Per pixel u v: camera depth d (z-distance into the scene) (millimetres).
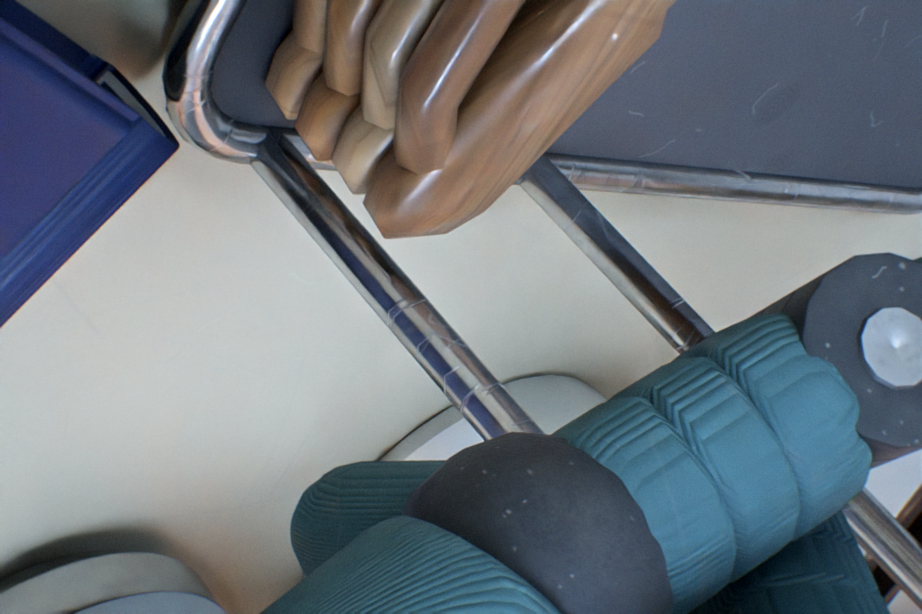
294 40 348
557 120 337
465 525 163
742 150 462
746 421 171
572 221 407
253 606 498
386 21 323
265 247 408
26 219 329
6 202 324
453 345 335
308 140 345
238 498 463
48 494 421
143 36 351
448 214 338
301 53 347
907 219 561
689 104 437
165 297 401
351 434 472
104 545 445
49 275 341
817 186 489
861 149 493
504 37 329
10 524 421
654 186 444
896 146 502
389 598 156
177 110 346
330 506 212
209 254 400
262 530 478
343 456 477
